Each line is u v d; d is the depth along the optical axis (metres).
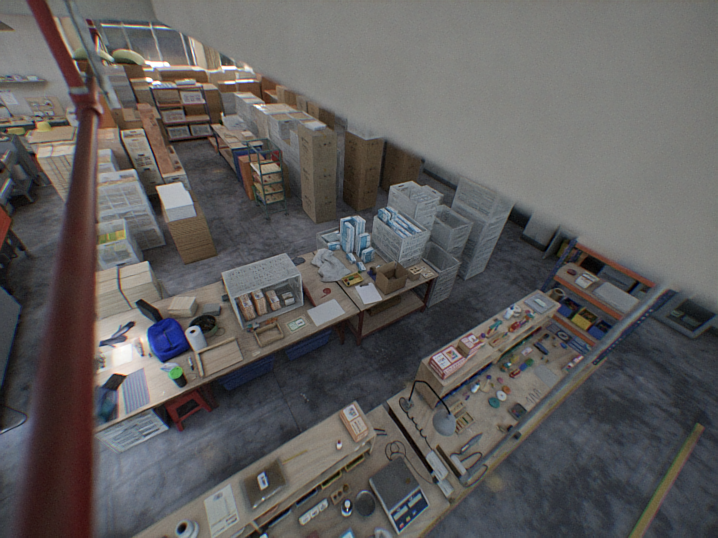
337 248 4.117
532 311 2.884
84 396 0.217
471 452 2.268
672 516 2.680
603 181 0.133
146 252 4.966
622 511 2.685
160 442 2.867
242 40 0.461
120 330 2.914
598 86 0.124
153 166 5.859
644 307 0.767
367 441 2.098
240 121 7.863
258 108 7.227
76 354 0.237
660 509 2.714
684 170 0.111
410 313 4.126
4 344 3.306
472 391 2.624
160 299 3.274
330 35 0.268
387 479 2.005
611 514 2.663
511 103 0.155
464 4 0.160
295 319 3.159
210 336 2.937
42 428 0.193
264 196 5.636
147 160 5.756
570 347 3.077
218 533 1.539
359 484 2.069
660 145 0.114
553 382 2.760
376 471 2.134
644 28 0.108
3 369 3.162
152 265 4.737
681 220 0.116
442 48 0.179
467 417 2.462
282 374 3.476
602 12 0.116
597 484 2.833
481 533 2.507
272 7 0.345
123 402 2.412
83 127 0.617
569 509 2.671
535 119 0.148
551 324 3.490
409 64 0.204
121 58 8.590
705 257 0.114
